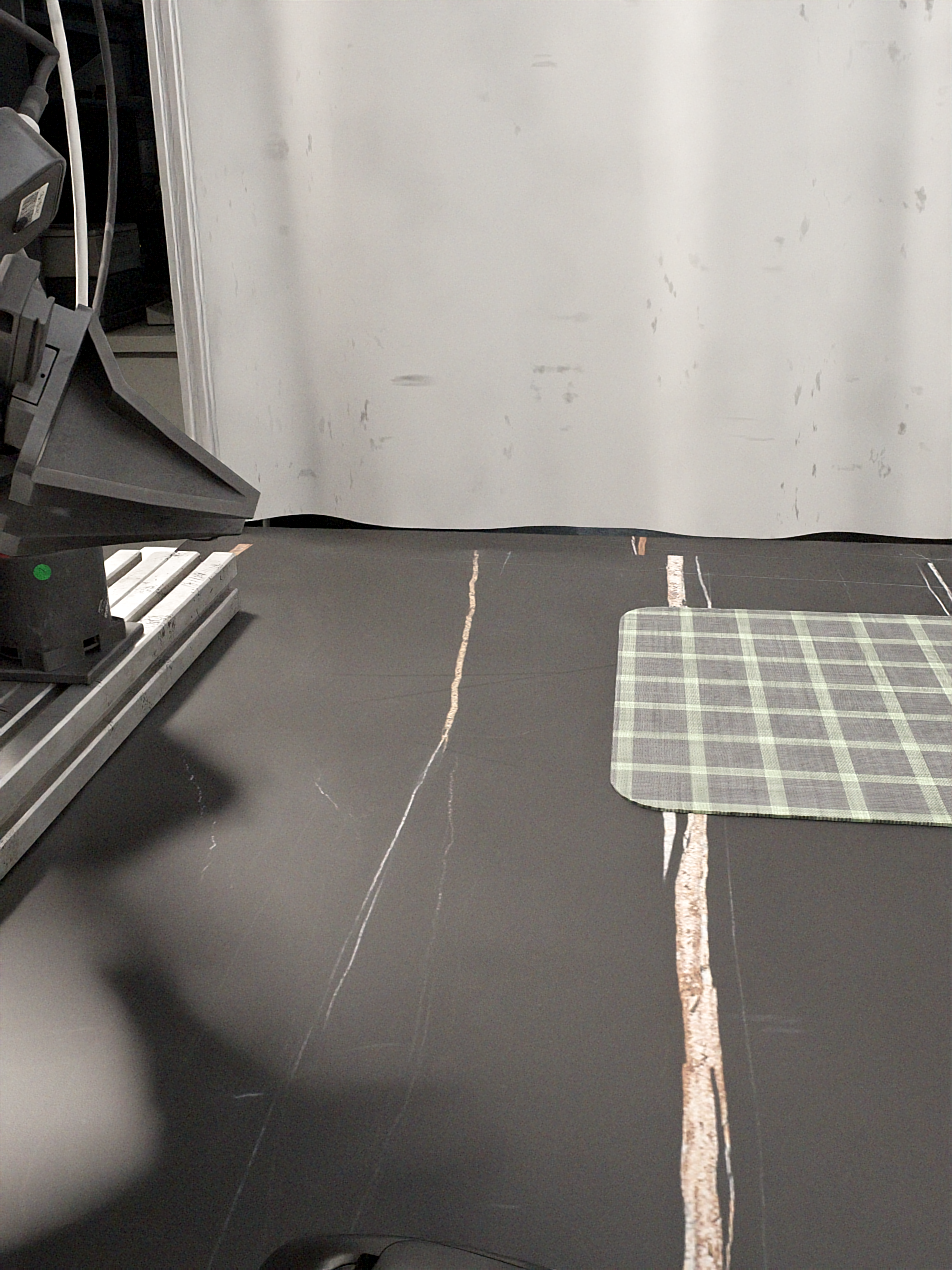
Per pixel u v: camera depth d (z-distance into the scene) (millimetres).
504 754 603
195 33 861
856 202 854
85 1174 357
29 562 577
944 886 490
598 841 526
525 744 613
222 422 959
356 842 528
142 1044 409
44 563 579
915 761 586
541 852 519
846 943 456
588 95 846
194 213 885
